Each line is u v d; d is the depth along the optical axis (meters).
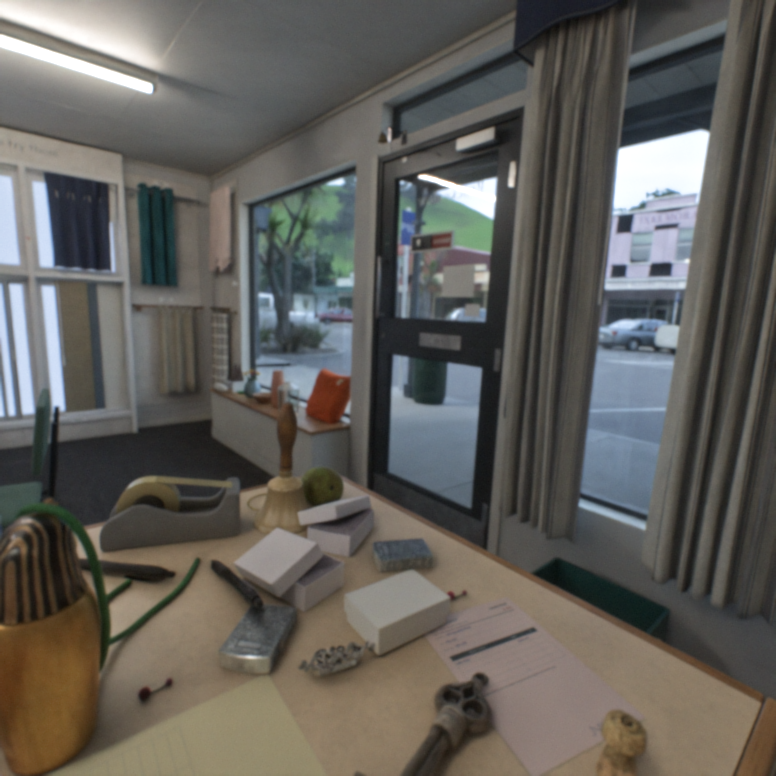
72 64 2.216
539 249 1.660
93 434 3.952
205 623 0.397
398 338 2.545
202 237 4.416
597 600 1.707
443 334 2.285
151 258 4.103
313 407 3.108
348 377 3.014
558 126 1.590
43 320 3.681
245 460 3.526
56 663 0.254
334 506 0.522
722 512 1.366
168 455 3.569
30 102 2.863
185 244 4.318
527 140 1.703
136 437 4.006
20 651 0.244
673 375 1.442
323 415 3.004
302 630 0.393
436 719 0.293
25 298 3.586
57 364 3.794
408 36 2.017
